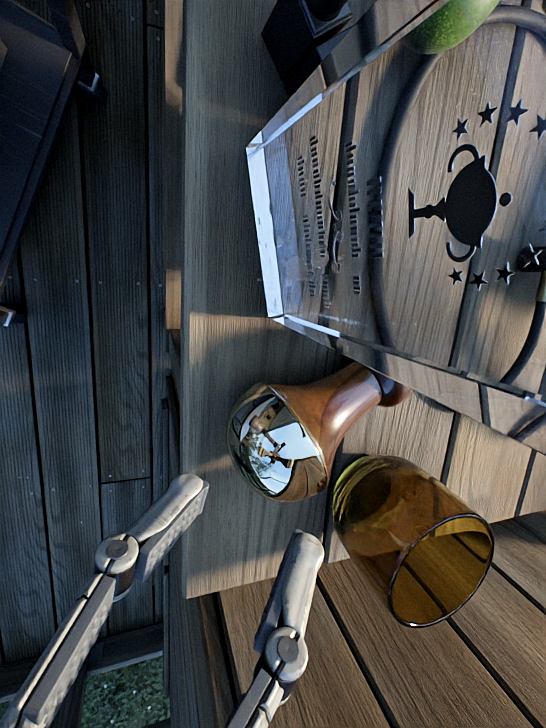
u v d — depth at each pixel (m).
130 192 0.909
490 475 0.333
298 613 0.106
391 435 0.277
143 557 0.110
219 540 0.245
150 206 0.933
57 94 0.645
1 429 0.942
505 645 0.319
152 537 0.114
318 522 0.273
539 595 0.374
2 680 1.063
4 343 0.896
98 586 0.097
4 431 0.946
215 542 0.245
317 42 0.158
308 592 0.113
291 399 0.180
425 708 0.267
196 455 0.223
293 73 0.185
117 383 1.016
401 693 0.276
